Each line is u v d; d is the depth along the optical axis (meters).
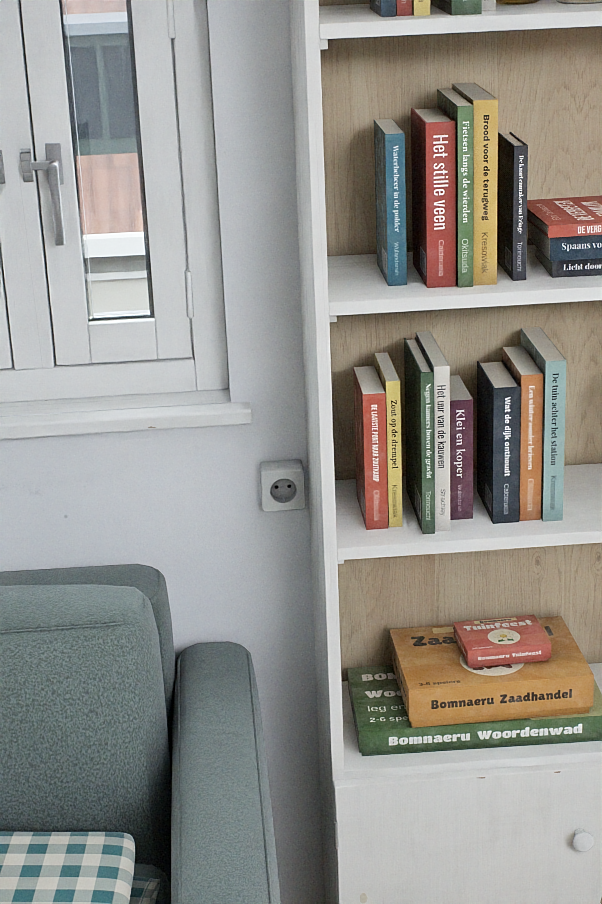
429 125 1.957
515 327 2.279
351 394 2.296
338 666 2.158
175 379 2.342
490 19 1.875
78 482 2.324
